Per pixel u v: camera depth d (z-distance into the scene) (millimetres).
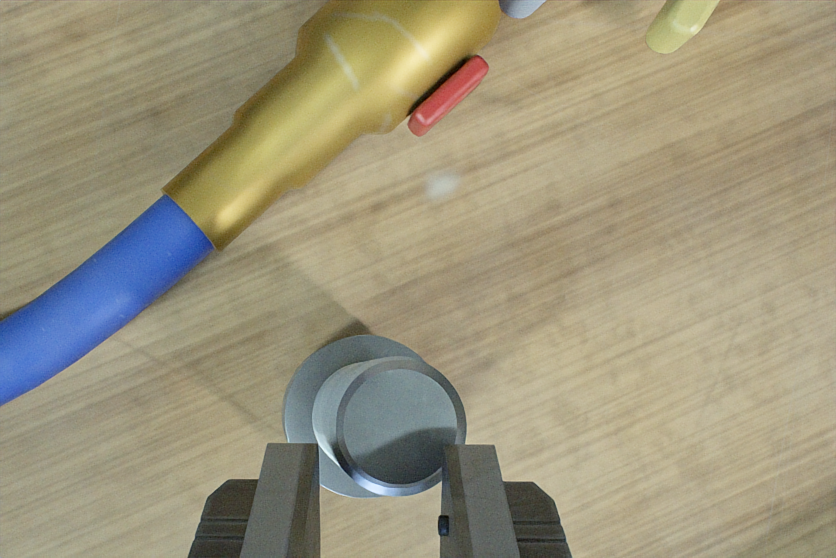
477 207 213
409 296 211
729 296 219
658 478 217
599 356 216
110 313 186
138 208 205
